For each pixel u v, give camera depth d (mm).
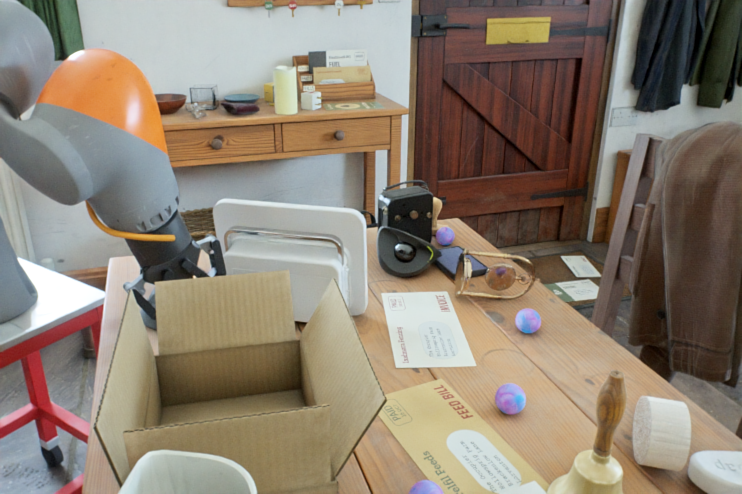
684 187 1057
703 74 2992
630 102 2978
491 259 1200
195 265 856
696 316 1085
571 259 2999
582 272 2869
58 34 2130
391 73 2595
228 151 2164
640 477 683
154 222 772
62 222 2433
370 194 2691
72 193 691
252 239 972
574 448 724
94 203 746
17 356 1224
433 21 2570
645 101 2941
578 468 619
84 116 672
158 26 2284
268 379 807
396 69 2595
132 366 648
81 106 672
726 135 1048
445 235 1241
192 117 2146
